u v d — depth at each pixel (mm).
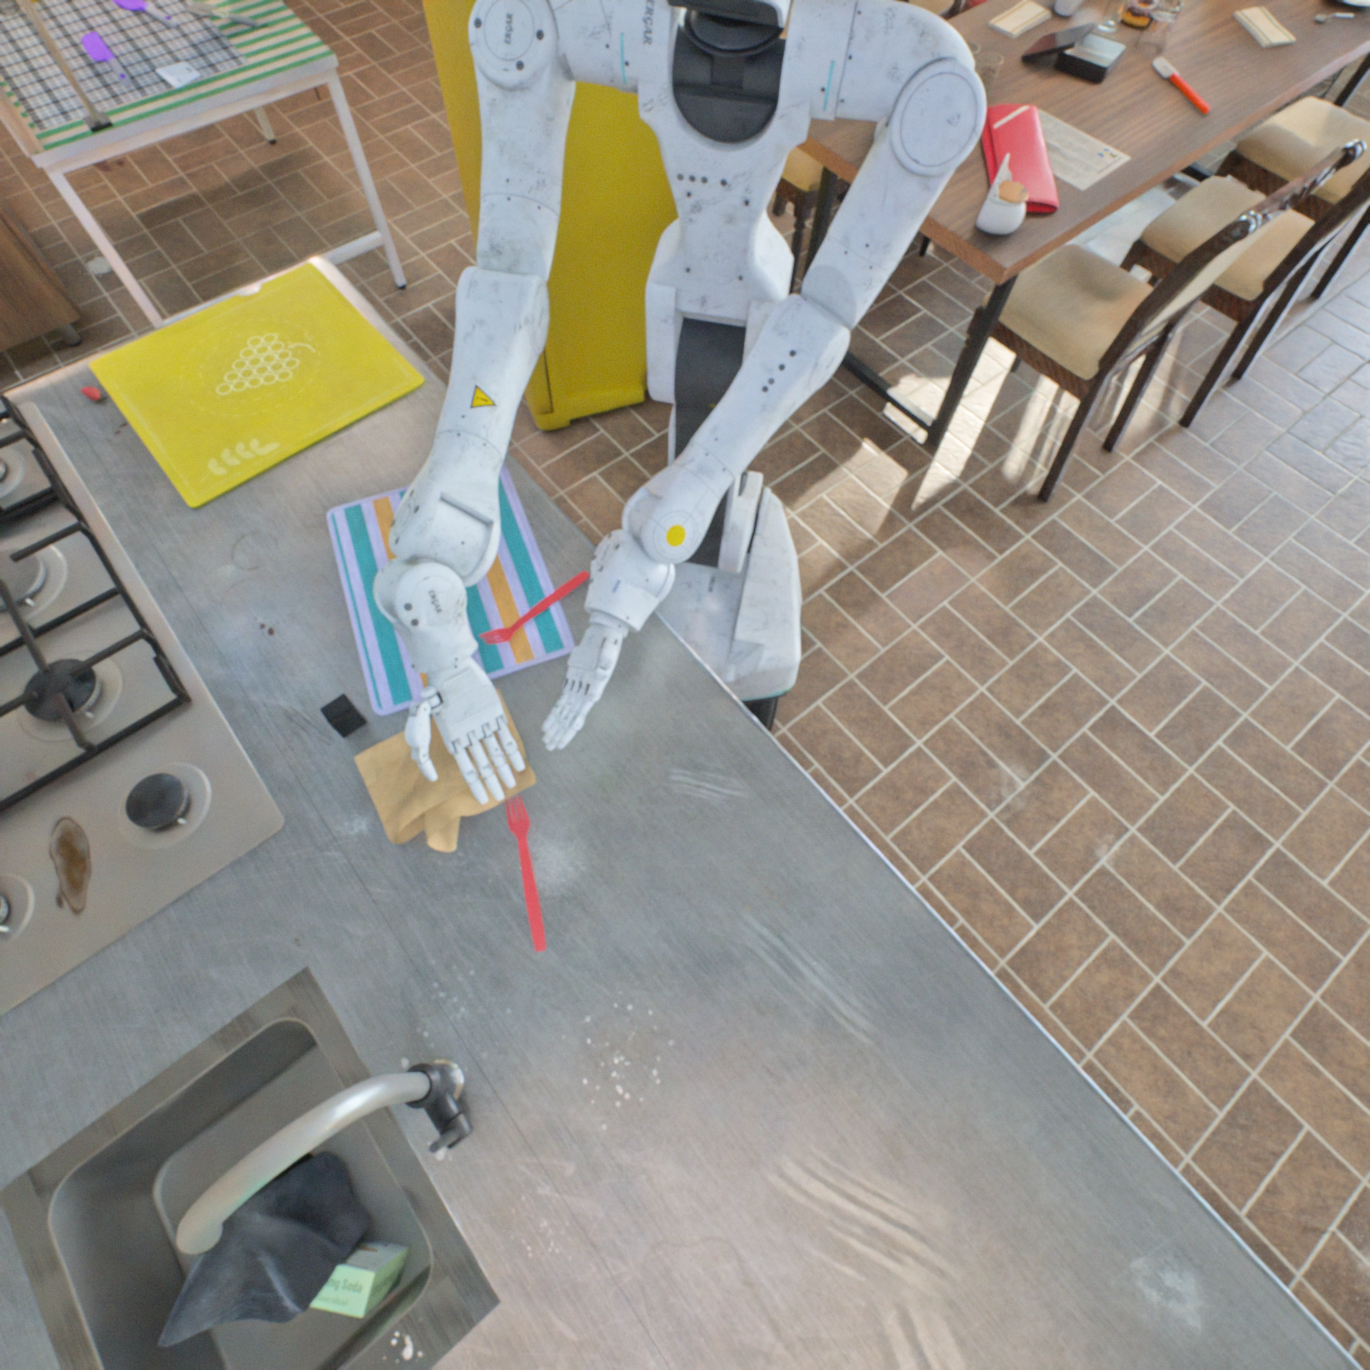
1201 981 1814
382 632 1130
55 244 2914
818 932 958
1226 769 2049
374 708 1076
